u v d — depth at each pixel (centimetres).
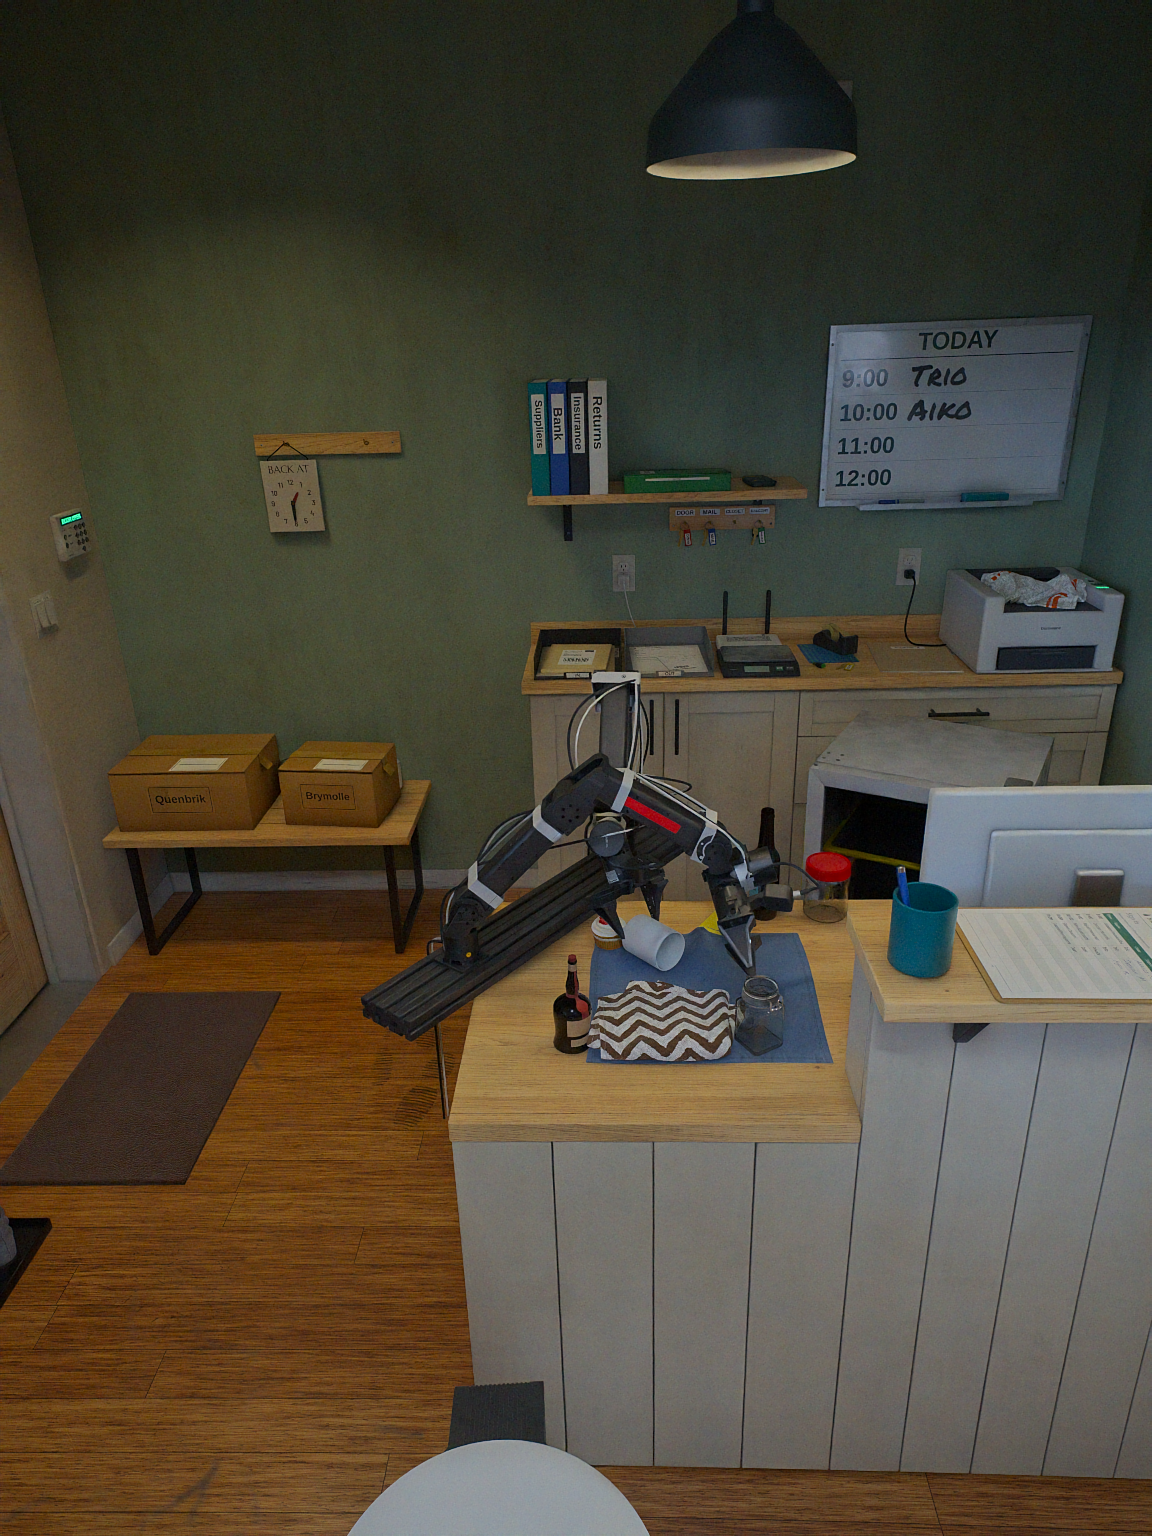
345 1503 177.7
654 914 191.5
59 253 295.1
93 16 273.0
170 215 290.3
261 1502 178.4
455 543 323.5
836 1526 172.2
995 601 283.2
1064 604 289.1
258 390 307.6
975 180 280.6
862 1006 147.8
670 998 173.8
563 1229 159.6
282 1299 215.0
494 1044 168.4
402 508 319.8
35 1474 184.3
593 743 306.5
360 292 296.2
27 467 289.3
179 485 319.3
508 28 270.7
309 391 307.2
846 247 287.7
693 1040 162.0
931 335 294.9
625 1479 179.8
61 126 283.0
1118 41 267.9
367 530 322.8
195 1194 242.0
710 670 301.1
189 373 306.4
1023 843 154.1
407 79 275.8
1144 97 272.4
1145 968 134.0
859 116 275.7
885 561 321.3
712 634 330.7
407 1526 107.4
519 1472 112.0
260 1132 260.0
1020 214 283.4
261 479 317.8
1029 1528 171.4
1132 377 287.4
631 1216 158.1
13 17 273.8
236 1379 199.1
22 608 285.5
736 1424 175.5
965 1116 148.4
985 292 291.1
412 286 295.2
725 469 312.0
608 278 292.7
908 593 325.0
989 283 290.2
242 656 340.5
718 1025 164.3
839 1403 172.6
